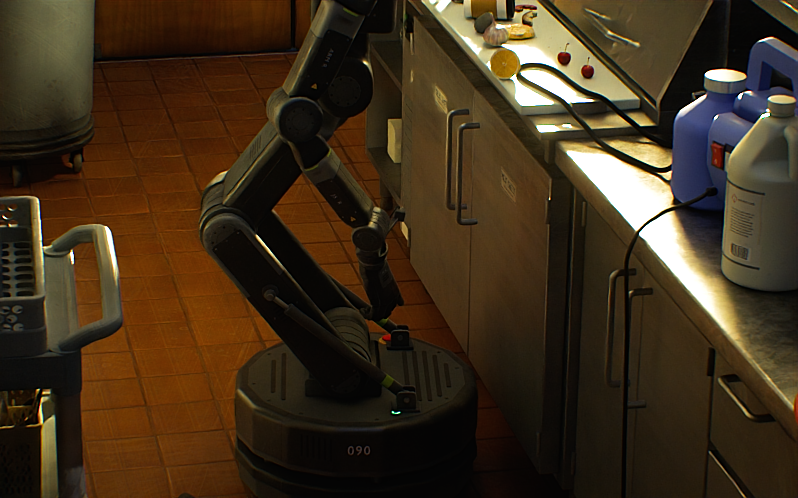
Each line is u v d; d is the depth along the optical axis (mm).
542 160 4550
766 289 3692
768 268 3677
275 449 4822
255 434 4854
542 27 4996
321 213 6645
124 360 5658
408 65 5841
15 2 6535
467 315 5200
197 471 5102
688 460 3959
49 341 3851
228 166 7017
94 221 6562
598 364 4447
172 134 7295
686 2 4492
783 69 3861
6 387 3798
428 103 5443
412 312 5966
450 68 5201
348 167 7025
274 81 7839
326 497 4799
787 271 3679
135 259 6287
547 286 4536
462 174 5157
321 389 4874
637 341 4196
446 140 5076
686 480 3977
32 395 4225
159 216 6601
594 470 4522
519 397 4795
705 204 4027
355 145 7219
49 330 3894
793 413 3289
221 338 5791
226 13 8064
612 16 4796
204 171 6971
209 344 5757
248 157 4784
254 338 5795
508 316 4839
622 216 4024
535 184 4561
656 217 3965
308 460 4786
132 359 5667
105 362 5645
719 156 3925
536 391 4659
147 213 6629
